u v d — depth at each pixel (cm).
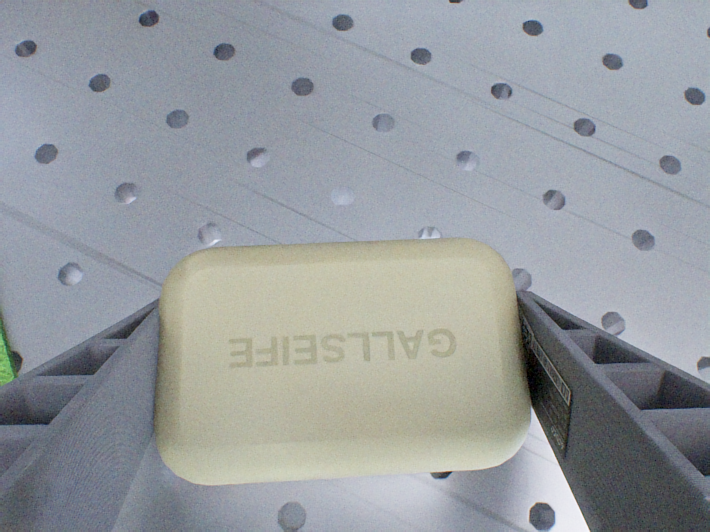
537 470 14.2
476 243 13.4
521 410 12.2
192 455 11.6
